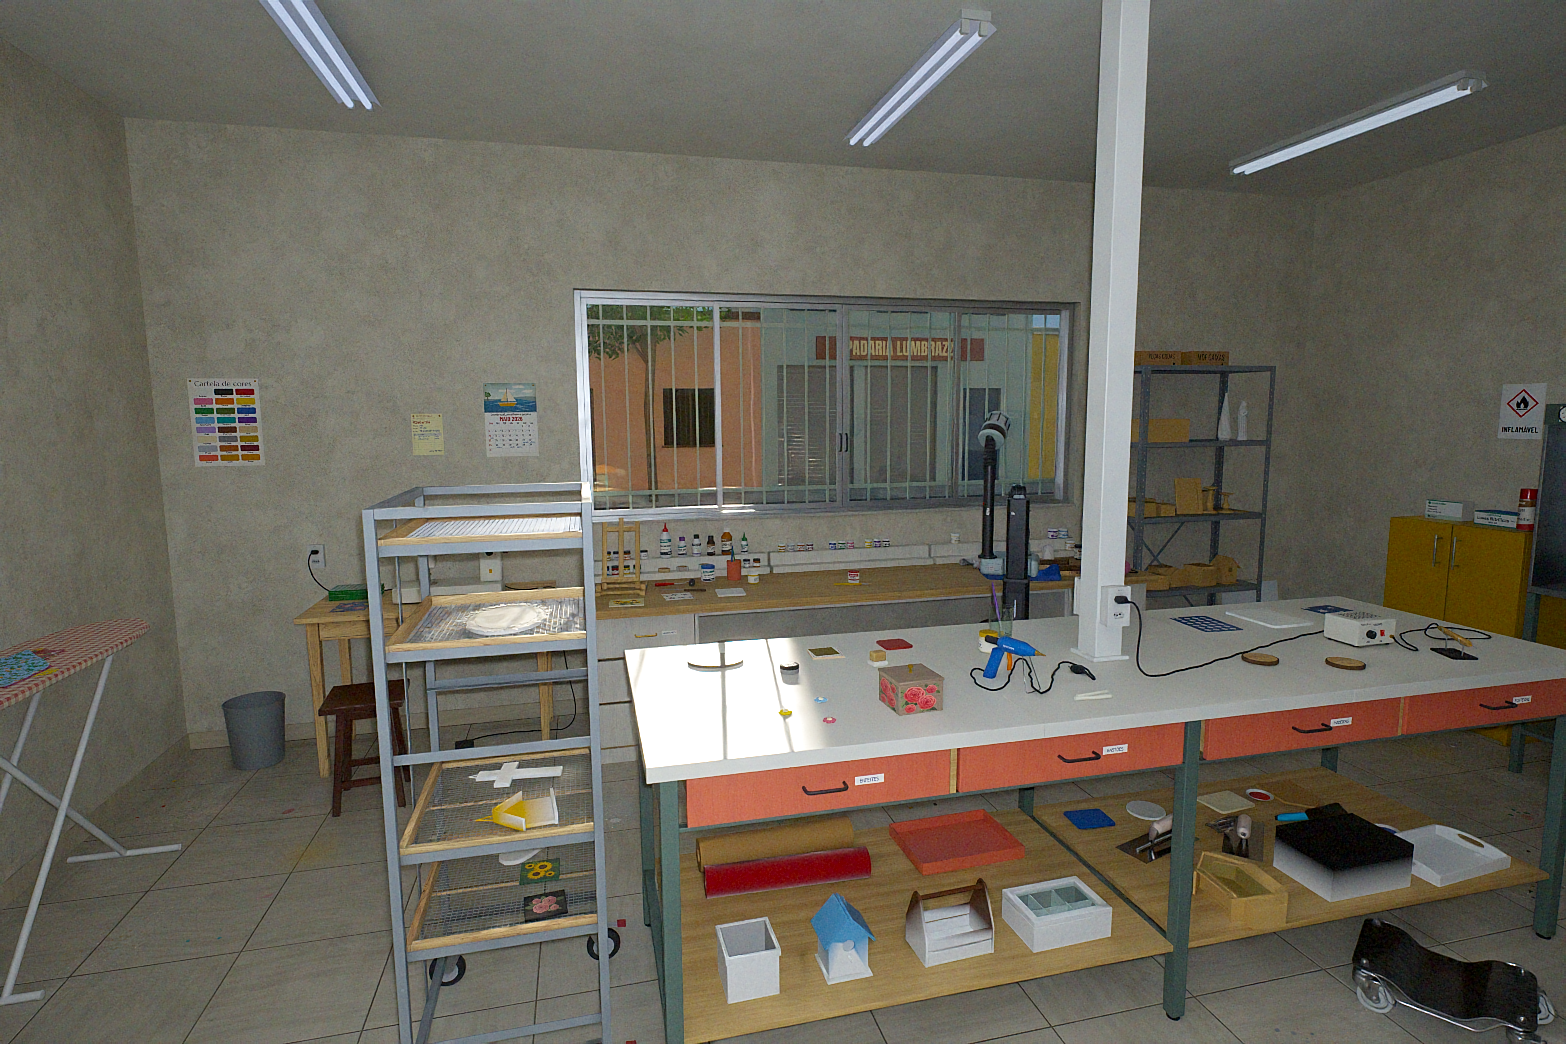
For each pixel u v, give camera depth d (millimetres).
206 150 3763
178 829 3254
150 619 3734
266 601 4047
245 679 4065
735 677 2286
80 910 2722
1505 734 3941
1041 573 4342
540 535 1778
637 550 4066
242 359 3897
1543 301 4038
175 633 3955
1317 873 2384
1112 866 2542
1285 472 5447
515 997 2297
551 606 2189
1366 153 4342
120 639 2809
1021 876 2492
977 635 2696
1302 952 2460
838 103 3580
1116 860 2576
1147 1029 2159
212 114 3648
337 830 3236
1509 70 3290
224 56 3065
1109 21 2238
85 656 2611
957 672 2314
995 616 5046
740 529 4588
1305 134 3991
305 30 2797
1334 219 5130
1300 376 5385
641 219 4262
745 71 3238
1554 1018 2185
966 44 2881
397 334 4047
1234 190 5051
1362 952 2274
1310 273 5308
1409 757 3830
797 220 4460
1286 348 5332
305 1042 2138
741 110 3653
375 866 2974
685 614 3819
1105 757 2019
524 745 1815
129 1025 2204
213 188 3787
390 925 2628
